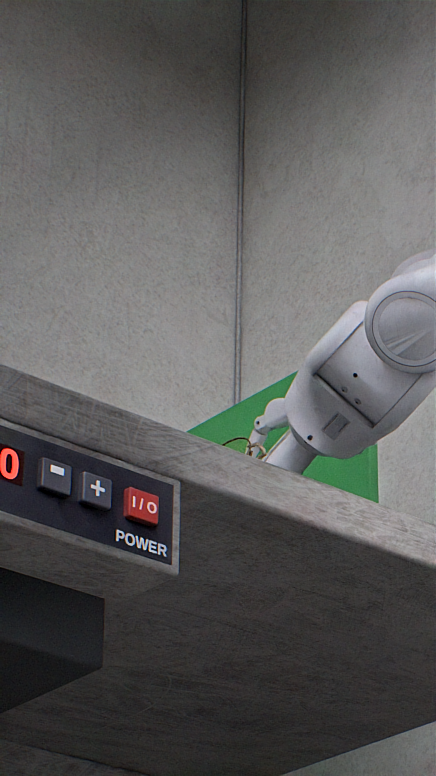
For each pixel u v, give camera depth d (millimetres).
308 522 1555
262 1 2740
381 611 1722
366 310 1684
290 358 2474
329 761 2232
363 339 1715
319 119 2564
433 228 2340
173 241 2534
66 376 2344
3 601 1510
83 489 1400
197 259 2555
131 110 2550
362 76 2521
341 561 1622
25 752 2017
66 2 2525
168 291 2502
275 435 2012
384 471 2291
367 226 2431
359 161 2478
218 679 1863
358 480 1901
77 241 2419
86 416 1427
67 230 2412
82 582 1453
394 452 2287
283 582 1658
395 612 1725
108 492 1414
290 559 1616
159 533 1445
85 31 2534
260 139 2649
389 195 2416
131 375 2417
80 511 1399
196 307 2528
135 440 1453
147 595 1675
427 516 2219
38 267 2363
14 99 2413
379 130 2465
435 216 2343
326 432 1758
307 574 1645
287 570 1636
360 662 1833
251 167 2647
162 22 2641
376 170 2448
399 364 1692
